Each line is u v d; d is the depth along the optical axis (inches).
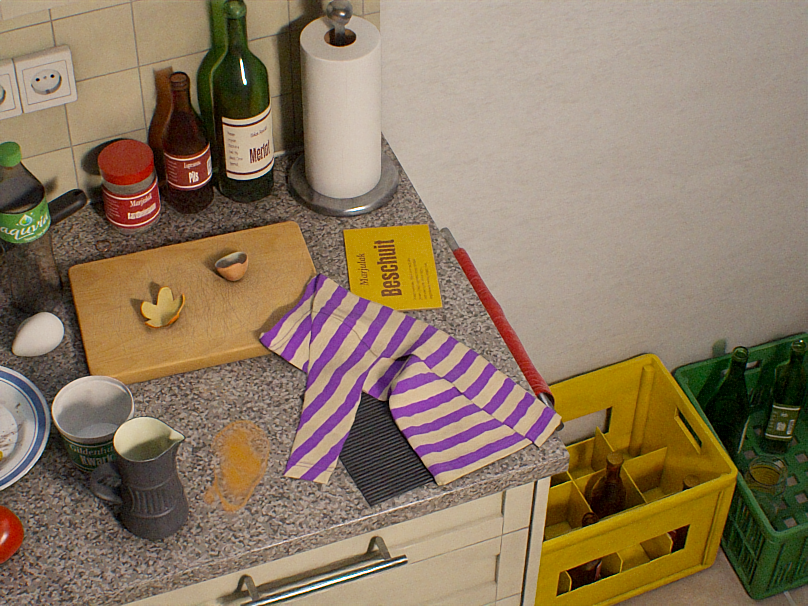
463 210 95.55
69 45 76.93
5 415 73.78
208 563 68.57
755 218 106.27
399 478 71.66
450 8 84.52
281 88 83.74
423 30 84.91
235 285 78.79
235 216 83.45
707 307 111.12
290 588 74.86
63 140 80.79
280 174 85.70
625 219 101.46
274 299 78.16
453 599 80.78
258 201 84.24
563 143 94.69
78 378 75.74
